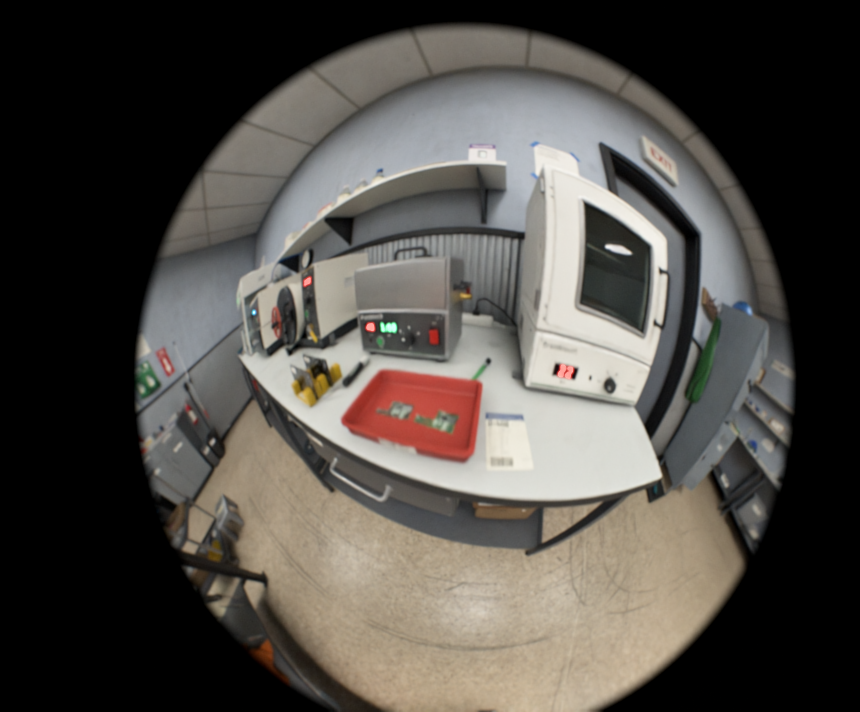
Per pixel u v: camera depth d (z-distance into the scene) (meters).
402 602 0.385
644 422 0.941
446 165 0.275
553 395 0.378
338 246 0.672
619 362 0.291
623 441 0.258
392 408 0.318
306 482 0.839
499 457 0.256
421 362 0.461
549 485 0.214
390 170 0.404
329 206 0.384
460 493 0.219
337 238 0.641
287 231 0.515
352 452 0.240
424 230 0.592
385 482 0.301
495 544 0.654
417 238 0.626
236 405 0.805
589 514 0.356
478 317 0.680
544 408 0.344
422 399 0.344
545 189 0.165
